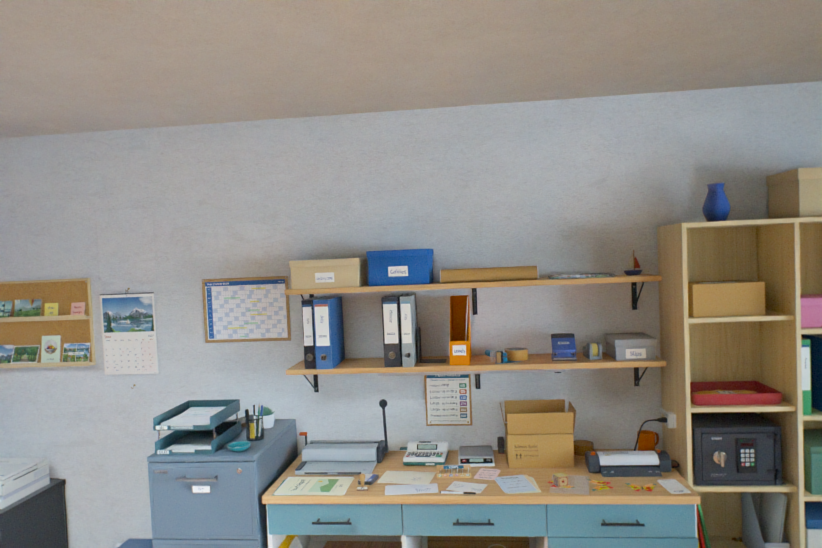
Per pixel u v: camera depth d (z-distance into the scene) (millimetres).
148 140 3336
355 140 3215
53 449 3479
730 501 3065
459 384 3205
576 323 3135
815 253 2970
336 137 3225
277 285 3287
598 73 2664
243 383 3340
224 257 3320
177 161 3324
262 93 2751
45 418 3475
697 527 2794
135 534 3448
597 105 3076
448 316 3203
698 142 3032
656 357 2906
